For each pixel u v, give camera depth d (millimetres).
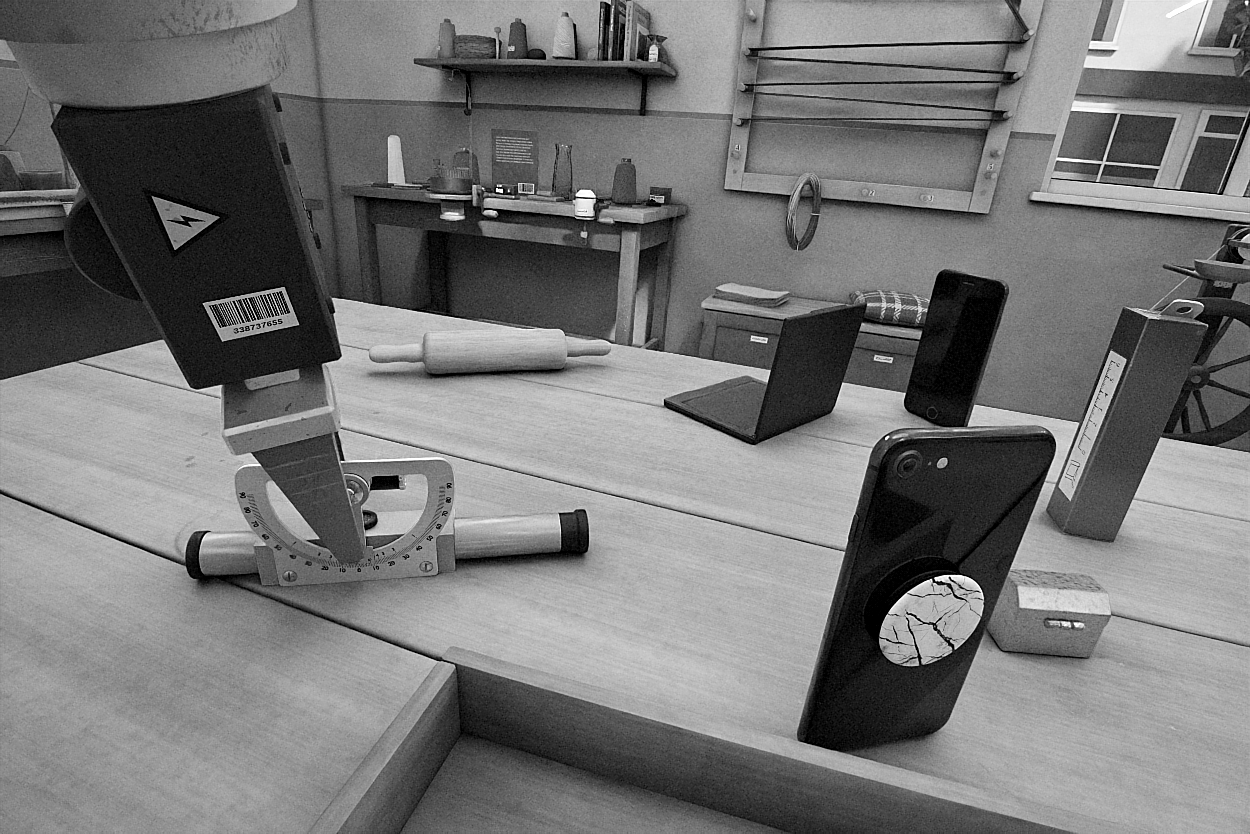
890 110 2249
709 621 304
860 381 2261
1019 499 200
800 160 2412
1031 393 2417
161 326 177
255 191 165
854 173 2363
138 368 567
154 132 146
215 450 431
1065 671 286
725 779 201
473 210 2358
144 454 418
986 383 2462
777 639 295
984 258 2312
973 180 2236
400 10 2747
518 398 560
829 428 544
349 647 272
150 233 160
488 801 205
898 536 196
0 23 125
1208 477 500
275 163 162
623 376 636
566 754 218
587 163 2705
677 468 454
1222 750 247
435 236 2986
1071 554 380
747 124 2394
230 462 417
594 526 375
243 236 171
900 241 2391
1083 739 250
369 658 267
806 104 2336
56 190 1714
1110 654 298
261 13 147
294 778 213
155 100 144
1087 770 236
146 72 139
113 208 153
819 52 2261
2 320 2009
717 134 2482
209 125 150
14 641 258
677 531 376
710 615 308
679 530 378
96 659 254
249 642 270
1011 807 178
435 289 3093
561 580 326
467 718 226
